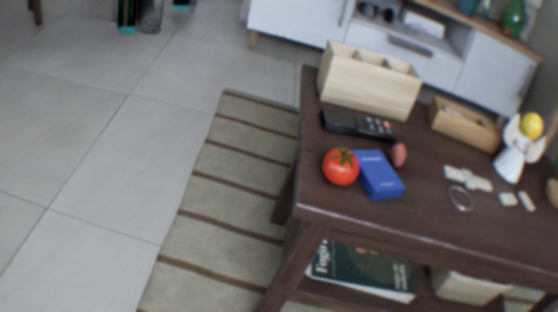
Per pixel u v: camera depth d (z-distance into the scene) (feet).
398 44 4.889
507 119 5.290
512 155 1.840
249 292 2.938
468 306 2.223
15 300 2.813
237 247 3.271
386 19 5.241
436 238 1.554
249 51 6.118
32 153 4.071
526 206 1.686
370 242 1.892
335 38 5.368
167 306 2.828
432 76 4.991
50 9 7.088
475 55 4.454
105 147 4.194
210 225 3.436
